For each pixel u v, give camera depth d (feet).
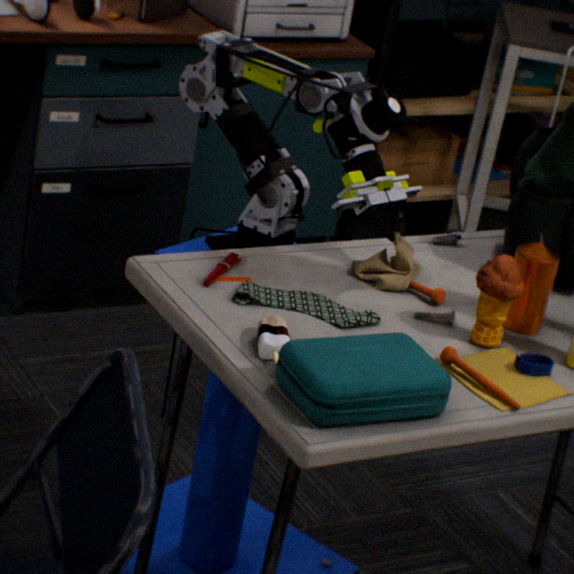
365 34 15.528
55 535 7.498
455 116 17.109
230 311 8.092
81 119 12.273
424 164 15.490
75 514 6.697
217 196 14.052
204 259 8.614
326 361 7.284
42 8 11.743
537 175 8.997
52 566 7.433
